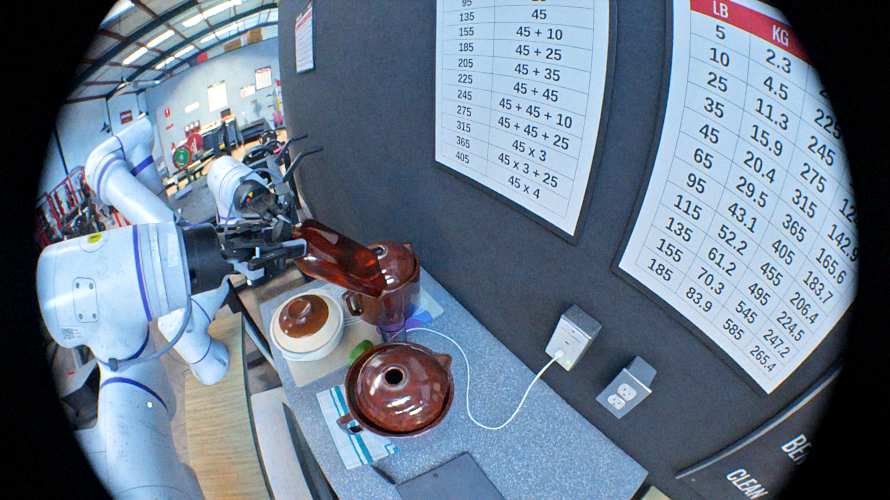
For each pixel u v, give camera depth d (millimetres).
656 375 361
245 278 2070
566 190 415
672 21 153
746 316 198
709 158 205
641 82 242
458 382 650
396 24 567
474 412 587
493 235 613
